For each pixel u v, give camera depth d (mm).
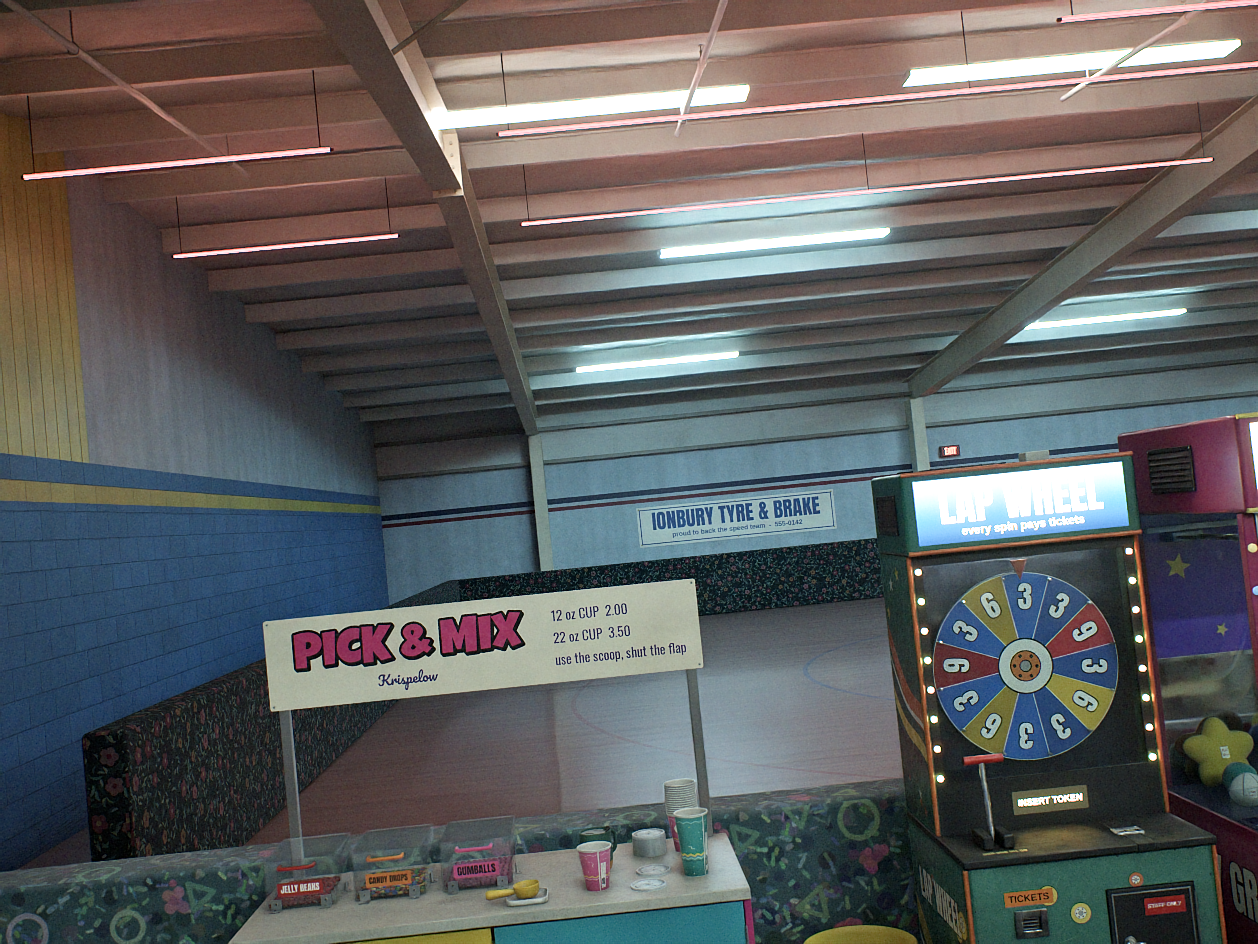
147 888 3764
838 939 3631
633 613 3738
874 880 3807
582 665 3728
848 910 3802
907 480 3385
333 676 3713
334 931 3173
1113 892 3139
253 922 3319
